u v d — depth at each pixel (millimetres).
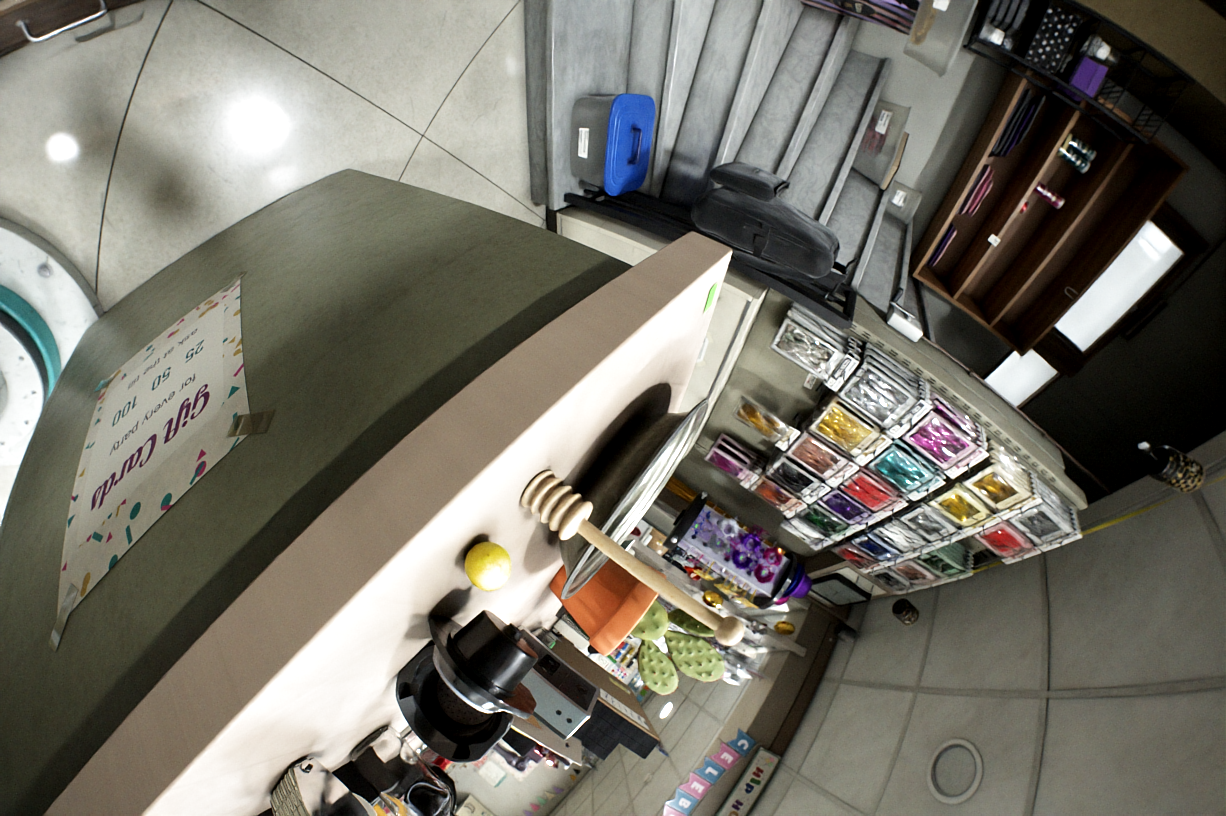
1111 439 733
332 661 68
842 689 1203
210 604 69
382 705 116
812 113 837
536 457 128
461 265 227
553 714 225
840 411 854
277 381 148
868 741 801
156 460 97
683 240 208
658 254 192
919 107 834
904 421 717
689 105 901
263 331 175
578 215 1078
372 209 313
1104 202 444
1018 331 971
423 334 179
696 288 183
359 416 141
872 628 1354
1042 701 319
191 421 119
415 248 245
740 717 1420
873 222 960
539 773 2880
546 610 409
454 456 103
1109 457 760
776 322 964
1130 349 551
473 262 230
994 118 594
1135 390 570
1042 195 593
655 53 743
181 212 270
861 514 1015
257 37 216
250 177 356
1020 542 560
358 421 139
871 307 840
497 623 120
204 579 73
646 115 824
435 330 182
